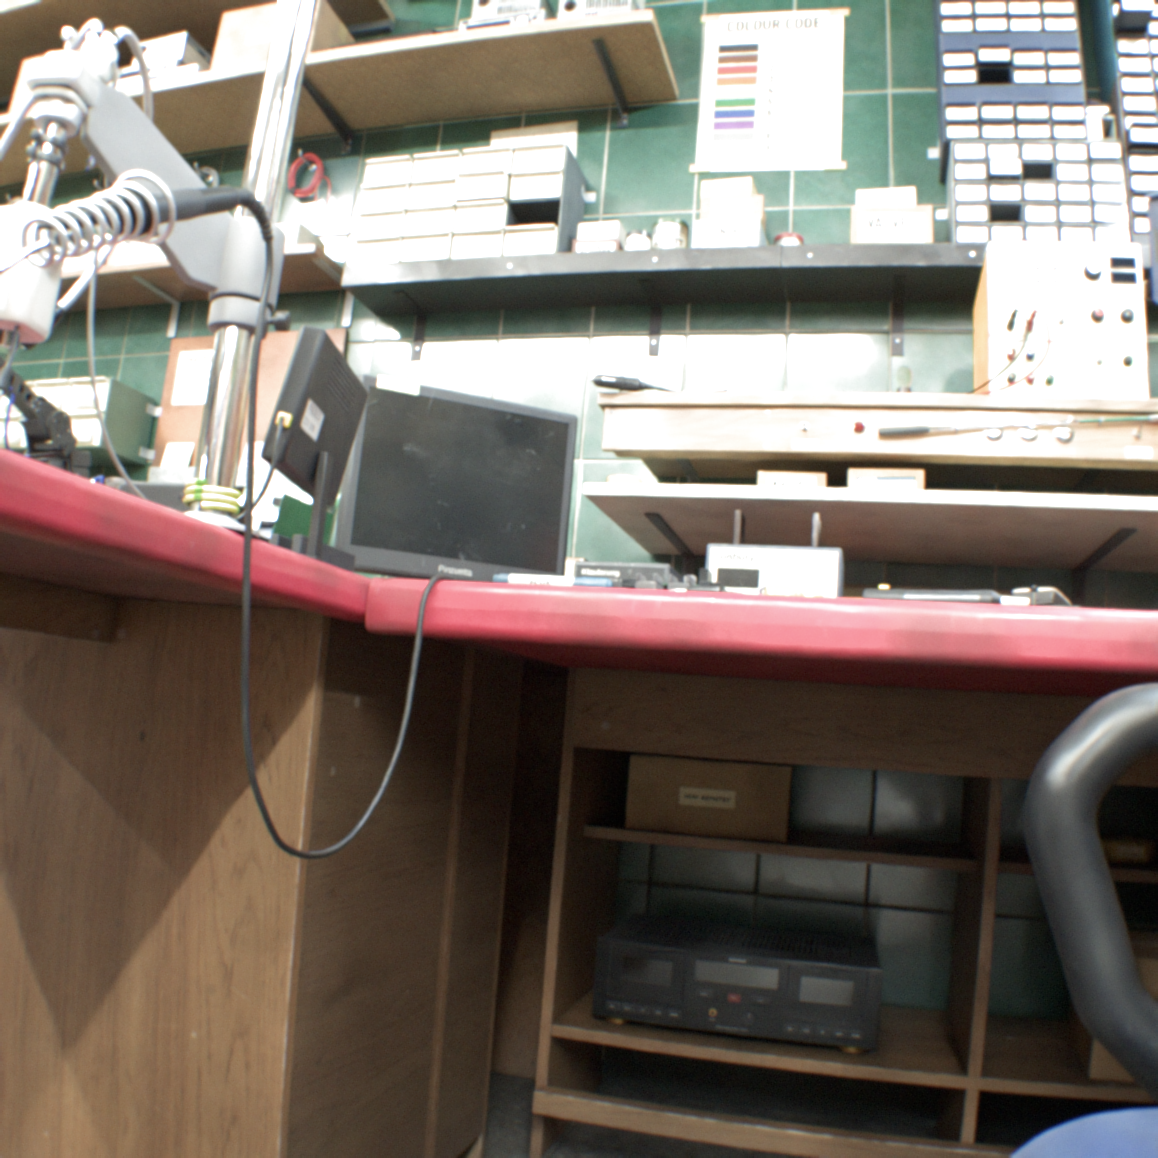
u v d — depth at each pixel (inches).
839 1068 55.74
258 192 31.83
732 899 74.02
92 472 95.53
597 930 70.56
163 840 39.12
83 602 39.43
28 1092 39.20
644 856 76.19
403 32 94.08
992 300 58.95
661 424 62.39
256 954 37.33
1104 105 70.68
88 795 40.40
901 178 78.72
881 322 77.44
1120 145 68.43
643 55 79.18
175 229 29.97
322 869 39.12
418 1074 48.35
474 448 58.47
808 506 59.07
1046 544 63.42
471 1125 55.58
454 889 52.32
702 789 65.43
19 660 42.41
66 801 40.66
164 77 88.15
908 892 70.82
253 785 28.57
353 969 41.72
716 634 34.26
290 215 93.91
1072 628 31.28
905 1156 51.52
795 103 81.98
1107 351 56.64
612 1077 74.16
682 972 60.03
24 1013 39.78
